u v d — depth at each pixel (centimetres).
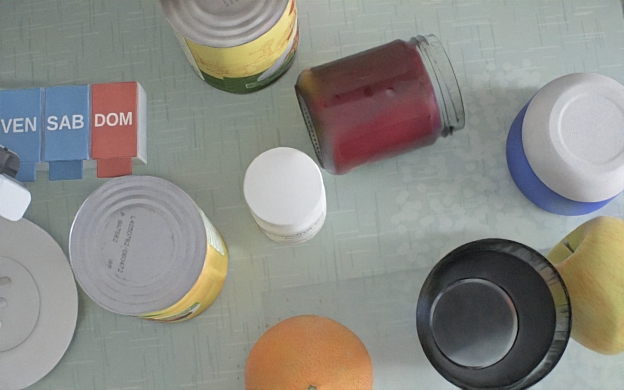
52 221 64.2
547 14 66.2
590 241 57.0
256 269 63.7
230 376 62.8
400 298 63.4
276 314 63.3
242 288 63.6
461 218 64.2
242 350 63.0
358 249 63.9
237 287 63.6
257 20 55.8
